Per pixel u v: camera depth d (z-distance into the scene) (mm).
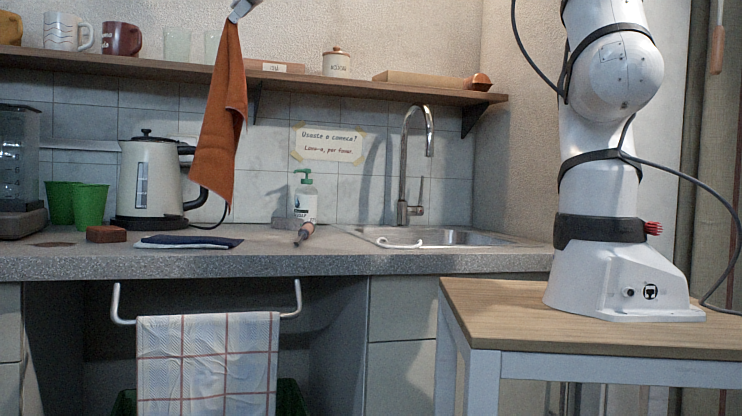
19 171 1081
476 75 1585
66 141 1393
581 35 763
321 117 1602
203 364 899
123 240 1072
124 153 1306
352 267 1040
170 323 882
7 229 1015
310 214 1496
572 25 784
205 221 1519
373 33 1644
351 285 1225
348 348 1236
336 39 1610
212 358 905
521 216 1514
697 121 1253
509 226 1570
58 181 1370
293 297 1618
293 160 1584
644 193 1184
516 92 1551
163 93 1465
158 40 1460
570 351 647
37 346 1009
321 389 1477
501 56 1632
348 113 1627
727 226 1205
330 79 1405
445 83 1549
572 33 781
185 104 1483
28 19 1365
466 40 1741
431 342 1146
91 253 923
